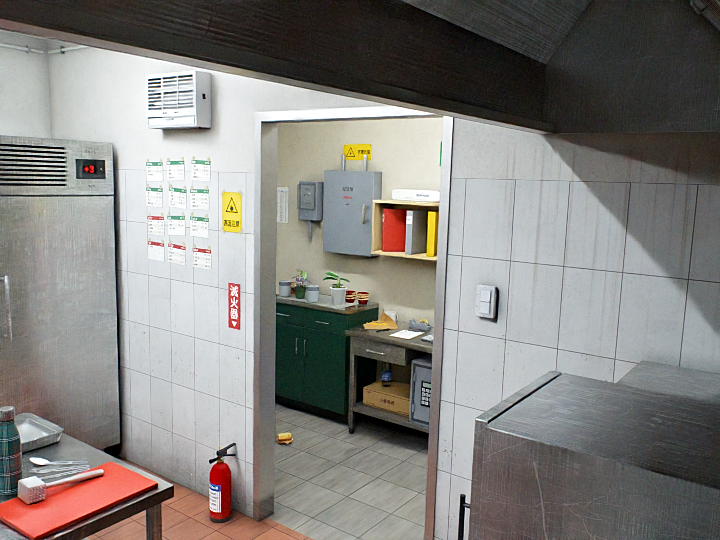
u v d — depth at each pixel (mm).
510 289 2403
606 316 2205
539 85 2197
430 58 1611
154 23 968
